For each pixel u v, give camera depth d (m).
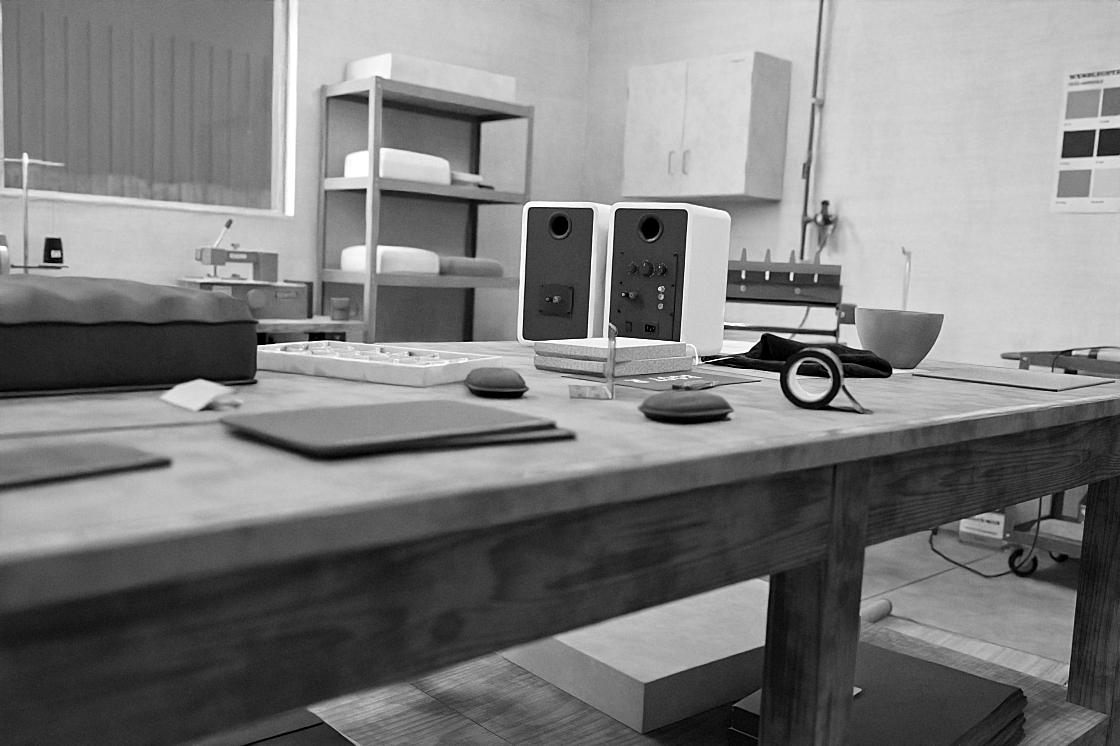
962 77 4.232
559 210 2.184
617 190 5.713
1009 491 1.628
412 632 0.838
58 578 0.594
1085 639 2.107
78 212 4.061
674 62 5.374
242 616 0.731
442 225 5.275
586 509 0.964
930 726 1.759
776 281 3.393
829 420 1.303
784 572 1.317
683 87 4.948
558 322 2.204
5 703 0.630
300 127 4.671
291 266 4.716
